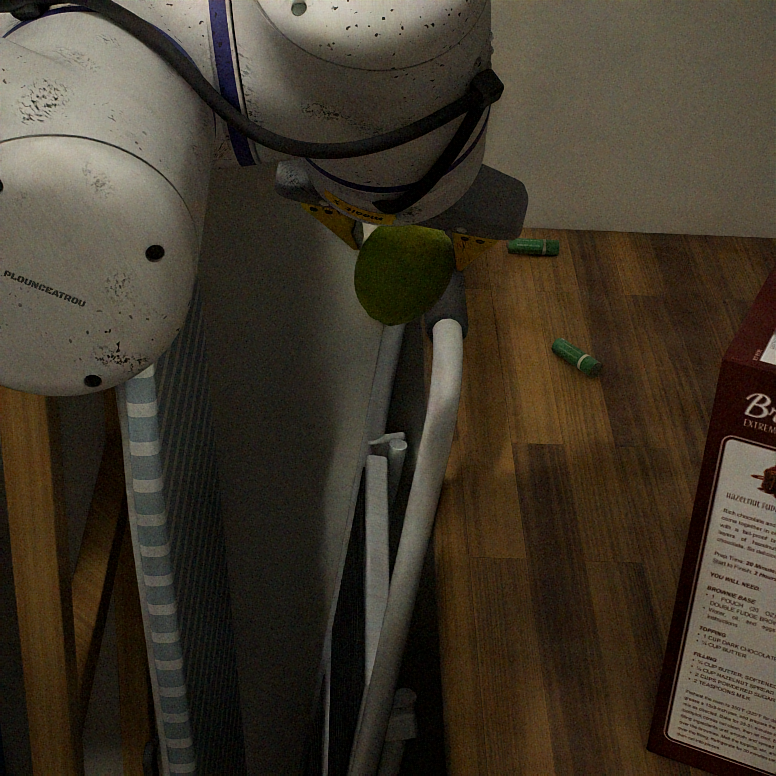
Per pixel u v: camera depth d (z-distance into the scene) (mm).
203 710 1454
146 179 534
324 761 1624
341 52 622
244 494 1734
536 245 1505
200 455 1476
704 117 1504
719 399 832
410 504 1165
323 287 1597
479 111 696
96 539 1491
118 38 609
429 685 1889
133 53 604
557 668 1030
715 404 834
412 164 722
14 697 1891
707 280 1489
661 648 1051
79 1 619
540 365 1345
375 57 623
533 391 1310
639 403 1303
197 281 1485
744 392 824
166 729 1361
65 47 593
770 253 1543
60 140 525
